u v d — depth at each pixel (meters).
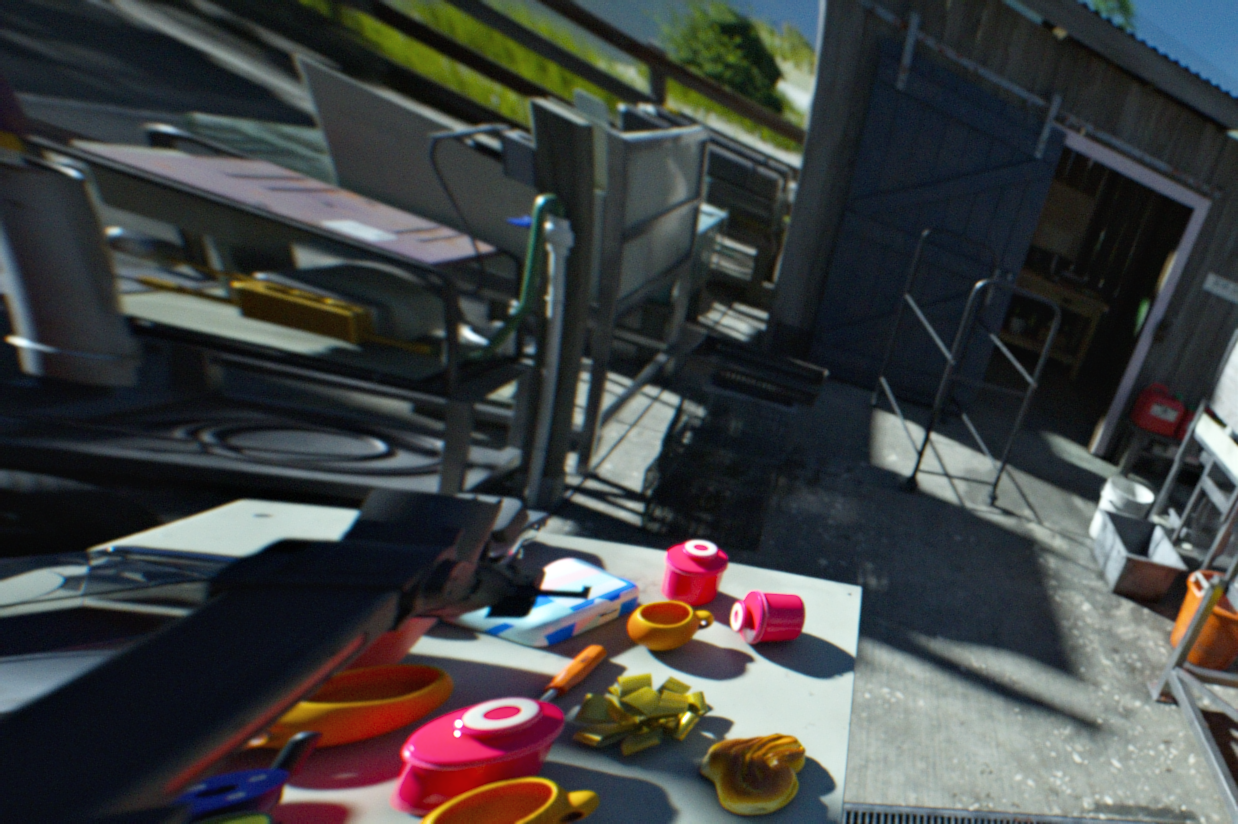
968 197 4.890
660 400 3.952
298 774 1.065
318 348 2.509
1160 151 5.135
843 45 4.408
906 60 4.445
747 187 5.572
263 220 2.334
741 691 1.339
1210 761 2.929
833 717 1.372
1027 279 7.425
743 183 5.555
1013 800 2.533
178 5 6.024
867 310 5.046
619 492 3.138
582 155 2.471
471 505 0.835
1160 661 3.711
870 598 3.187
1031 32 4.613
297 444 2.725
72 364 2.361
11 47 4.707
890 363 4.999
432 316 2.644
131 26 5.517
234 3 6.087
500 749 1.020
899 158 4.680
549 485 2.874
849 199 4.710
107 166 2.286
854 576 3.279
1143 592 4.188
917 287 5.064
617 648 1.322
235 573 0.719
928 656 3.008
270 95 5.486
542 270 2.576
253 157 2.598
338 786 1.057
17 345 2.963
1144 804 2.778
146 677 0.662
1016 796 2.554
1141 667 3.590
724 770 1.148
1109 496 4.568
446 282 2.414
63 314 2.320
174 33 5.703
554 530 2.809
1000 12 4.530
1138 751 3.031
